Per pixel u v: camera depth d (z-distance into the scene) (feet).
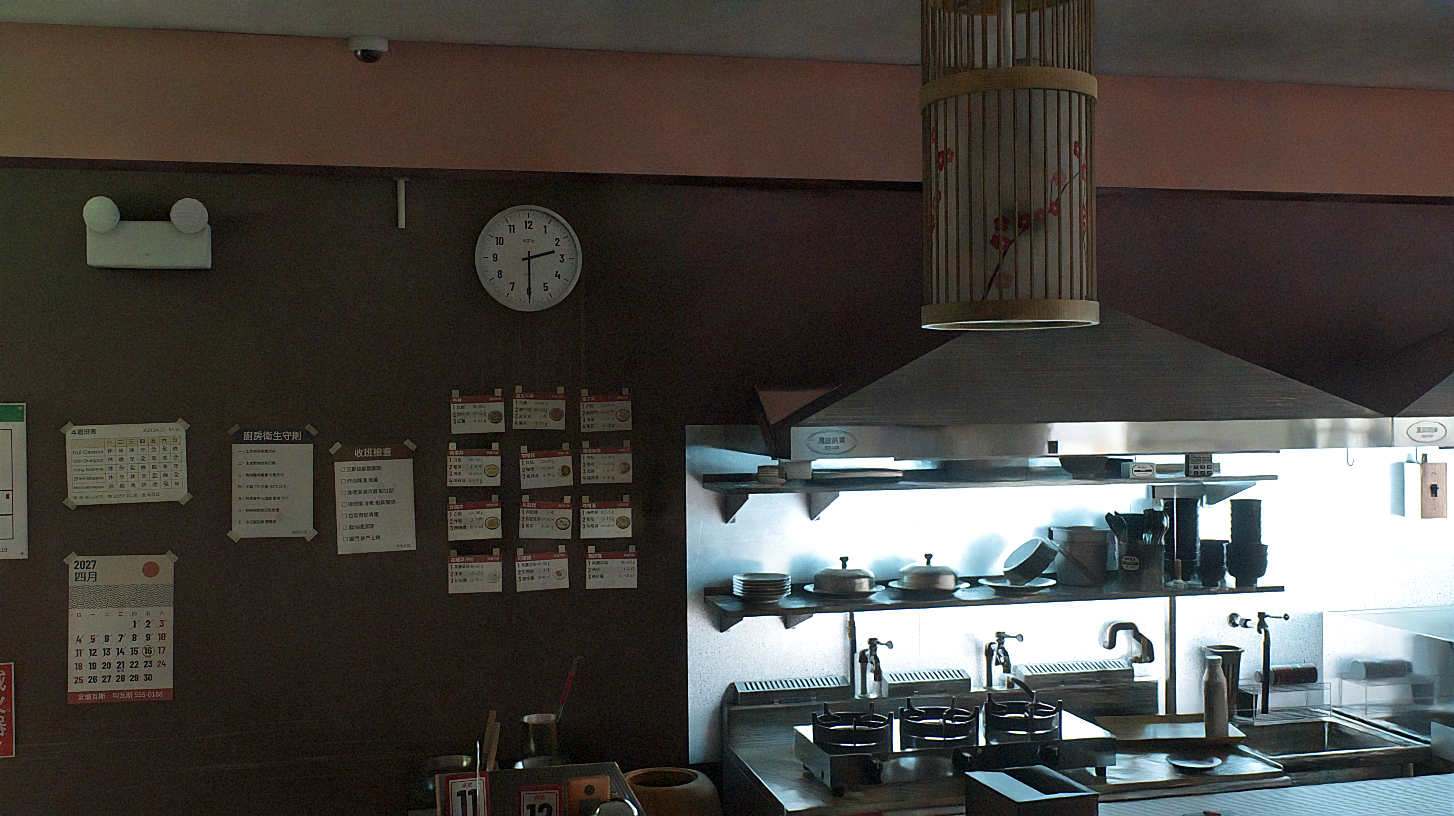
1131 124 13.427
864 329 13.391
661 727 12.950
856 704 13.155
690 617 13.003
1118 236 14.007
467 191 12.519
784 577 12.755
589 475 12.778
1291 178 13.834
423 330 12.436
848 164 12.769
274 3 10.720
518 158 12.077
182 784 11.985
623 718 12.868
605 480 12.812
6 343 11.650
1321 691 14.562
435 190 12.455
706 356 13.034
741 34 11.771
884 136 12.848
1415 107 14.161
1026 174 5.110
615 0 10.734
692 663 13.009
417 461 12.429
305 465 12.203
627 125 12.296
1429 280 14.851
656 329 12.923
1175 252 14.155
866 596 12.636
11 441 11.649
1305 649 14.515
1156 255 14.106
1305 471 14.506
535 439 12.670
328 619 12.258
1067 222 5.163
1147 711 13.865
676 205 12.961
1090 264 5.431
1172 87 13.527
